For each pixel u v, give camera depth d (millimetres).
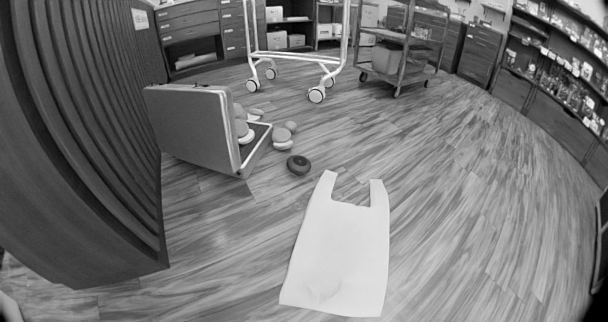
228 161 659
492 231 487
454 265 436
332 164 855
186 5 1455
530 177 644
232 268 502
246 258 532
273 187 760
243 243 572
